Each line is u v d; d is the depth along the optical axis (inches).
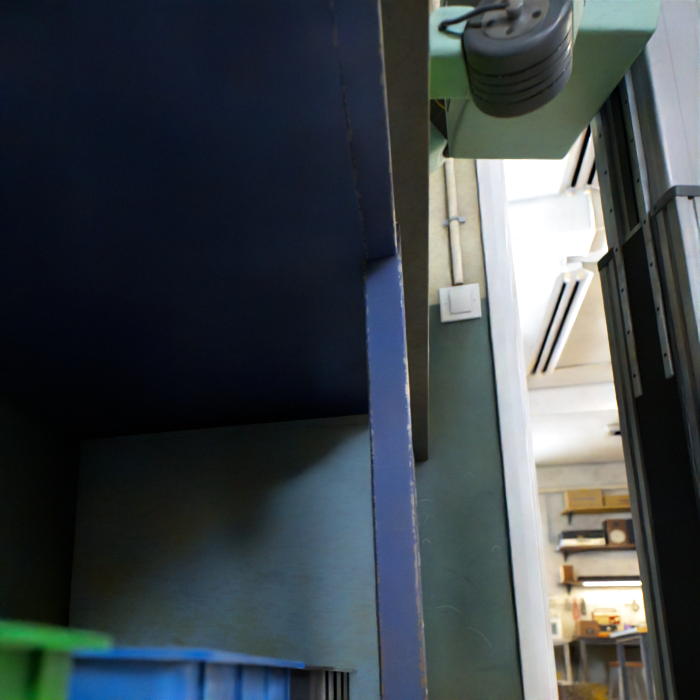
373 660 39.76
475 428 60.29
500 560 57.13
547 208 141.62
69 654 8.42
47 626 49.90
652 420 33.37
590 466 314.07
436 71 29.28
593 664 295.23
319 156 23.39
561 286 169.59
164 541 45.60
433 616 57.72
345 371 39.80
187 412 46.68
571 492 304.17
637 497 34.47
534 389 236.39
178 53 19.63
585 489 302.54
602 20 32.89
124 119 22.02
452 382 61.88
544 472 319.56
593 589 301.96
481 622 56.46
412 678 24.62
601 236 139.67
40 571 49.39
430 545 59.14
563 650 299.99
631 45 33.77
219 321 34.51
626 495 296.91
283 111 21.56
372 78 20.27
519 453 58.18
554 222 140.47
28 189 25.35
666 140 33.52
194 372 40.44
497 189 64.39
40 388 43.30
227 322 34.59
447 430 61.01
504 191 64.67
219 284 31.23
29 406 49.20
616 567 301.21
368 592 40.75
